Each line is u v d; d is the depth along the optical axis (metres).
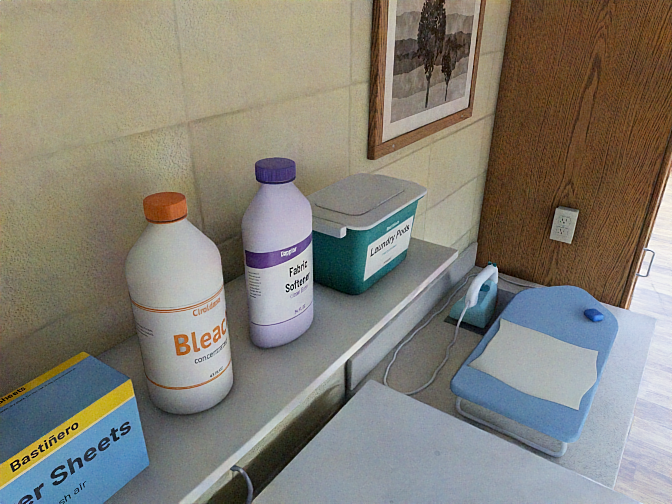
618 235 1.689
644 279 3.648
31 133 0.554
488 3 1.479
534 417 1.147
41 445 0.421
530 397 1.204
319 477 0.999
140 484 0.514
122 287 0.703
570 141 1.669
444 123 1.397
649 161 1.562
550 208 1.785
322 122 0.977
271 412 0.604
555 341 1.396
